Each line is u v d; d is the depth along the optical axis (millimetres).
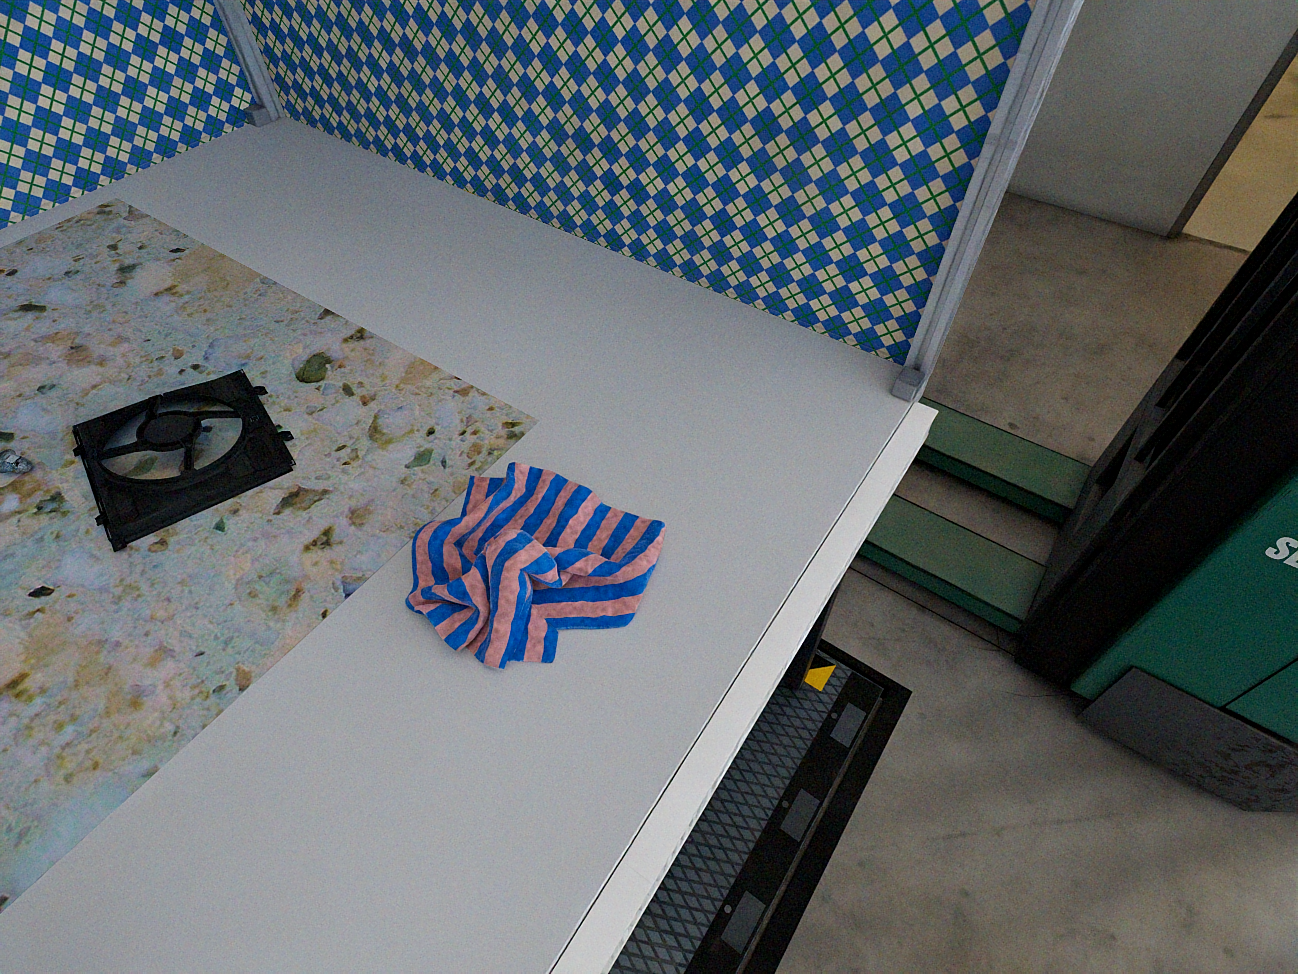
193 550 767
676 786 618
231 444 862
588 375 939
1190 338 1576
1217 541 1144
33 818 605
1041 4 610
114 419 839
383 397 912
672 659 688
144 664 687
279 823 600
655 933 1333
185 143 1297
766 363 953
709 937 1329
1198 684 1314
